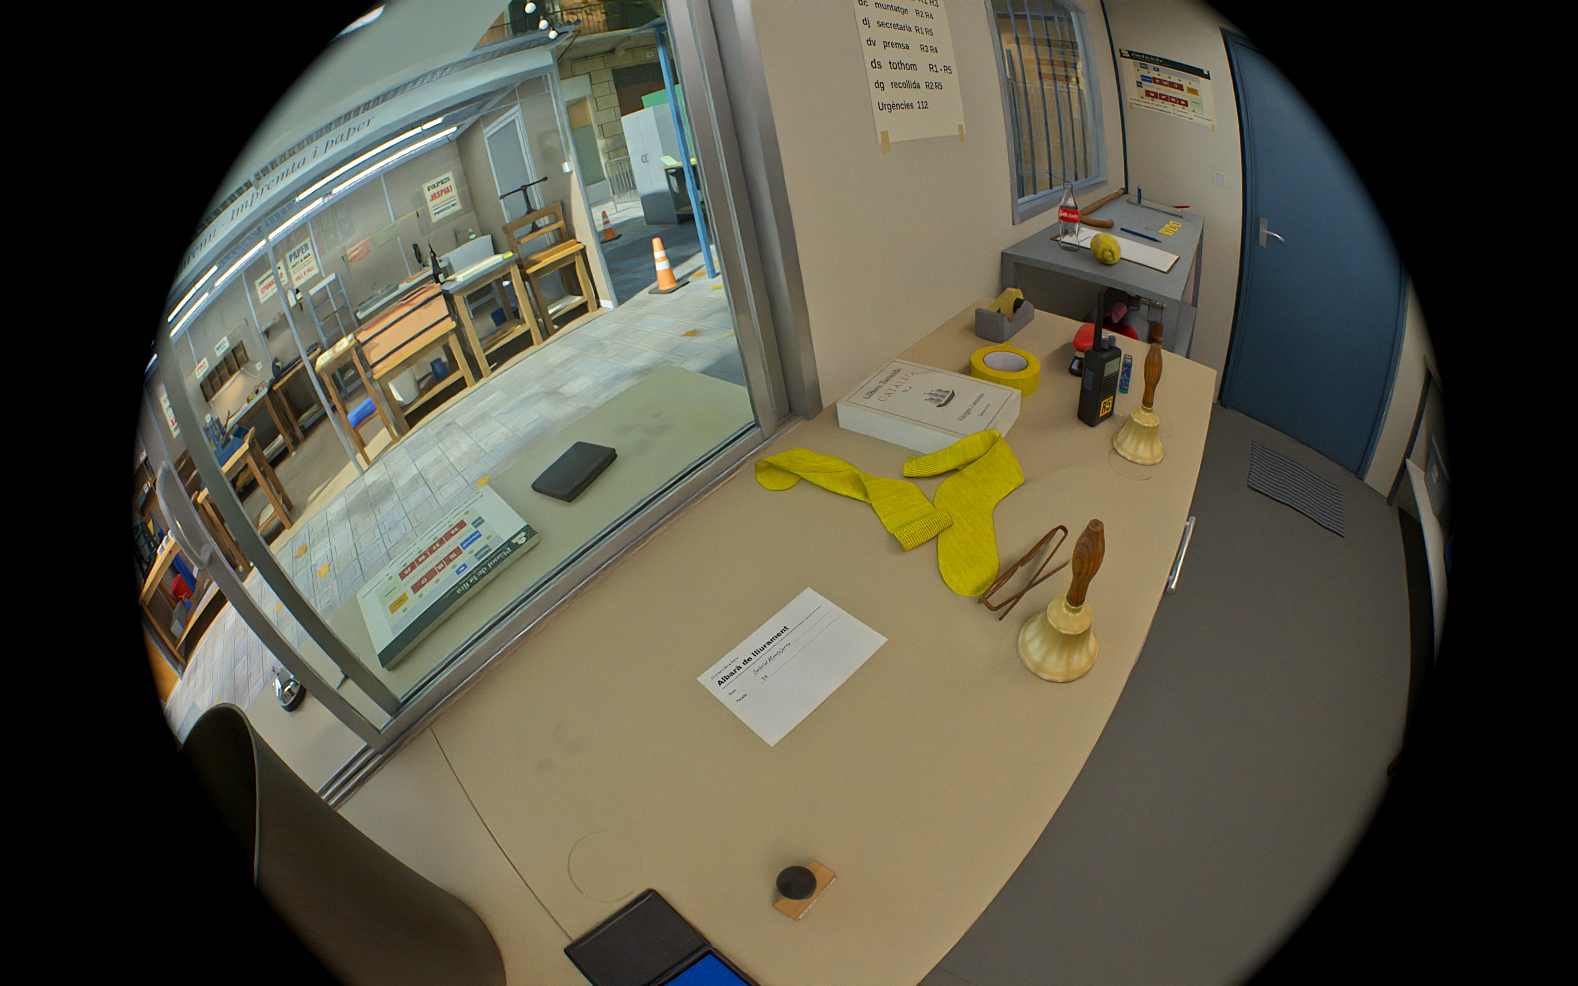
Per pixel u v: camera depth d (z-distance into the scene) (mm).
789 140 574
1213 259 1755
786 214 618
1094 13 1143
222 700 1566
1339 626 1134
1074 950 791
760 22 449
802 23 486
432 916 237
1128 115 1587
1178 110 1369
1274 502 1636
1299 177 1082
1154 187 1759
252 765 193
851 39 550
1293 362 1688
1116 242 949
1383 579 1149
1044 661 452
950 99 755
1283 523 1547
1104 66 1331
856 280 772
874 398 755
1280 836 755
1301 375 1680
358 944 139
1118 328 1452
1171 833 937
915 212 811
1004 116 903
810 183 630
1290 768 895
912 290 886
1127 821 1011
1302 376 1677
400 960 168
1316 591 1279
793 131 571
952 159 830
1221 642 1297
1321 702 985
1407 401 1089
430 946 208
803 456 732
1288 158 1066
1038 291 1331
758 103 509
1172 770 1069
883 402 744
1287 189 1189
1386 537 1273
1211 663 1259
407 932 193
